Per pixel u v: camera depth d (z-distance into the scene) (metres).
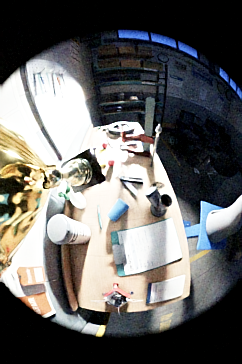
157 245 0.340
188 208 1.157
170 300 0.142
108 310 0.138
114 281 0.259
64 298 0.129
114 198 0.496
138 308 0.143
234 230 0.174
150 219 0.418
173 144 1.854
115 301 0.152
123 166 0.619
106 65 0.671
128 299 0.163
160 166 0.598
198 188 1.316
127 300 0.157
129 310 0.137
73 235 0.254
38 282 0.083
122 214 0.445
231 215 0.214
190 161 1.539
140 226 0.401
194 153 1.690
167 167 1.623
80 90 0.562
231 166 0.643
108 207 0.470
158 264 0.288
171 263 0.281
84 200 0.471
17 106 0.086
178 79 0.947
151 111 0.381
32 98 0.138
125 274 0.277
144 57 0.565
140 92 1.436
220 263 0.468
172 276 0.238
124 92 1.463
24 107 0.126
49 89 0.201
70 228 0.235
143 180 0.545
